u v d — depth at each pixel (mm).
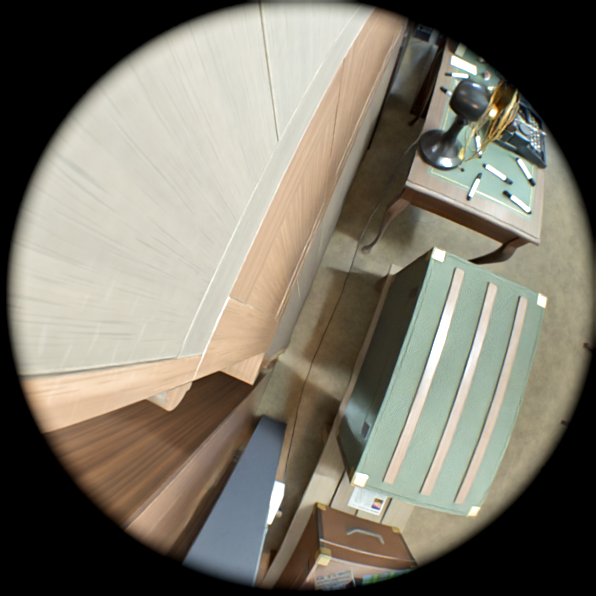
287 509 1379
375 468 769
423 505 745
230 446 845
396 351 863
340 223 1652
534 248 1617
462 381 801
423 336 834
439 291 857
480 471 758
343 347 1527
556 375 1475
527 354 818
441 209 958
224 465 885
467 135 903
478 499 741
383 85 892
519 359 816
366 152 1736
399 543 974
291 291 582
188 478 414
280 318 577
